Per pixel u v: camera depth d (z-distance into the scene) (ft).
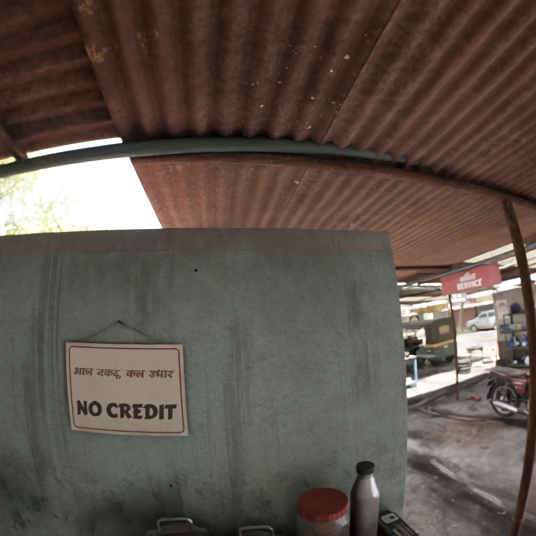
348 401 2.062
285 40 1.475
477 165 2.865
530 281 3.015
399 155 2.732
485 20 1.019
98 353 1.766
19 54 1.112
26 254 1.825
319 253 2.326
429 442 9.874
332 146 2.616
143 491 1.578
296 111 2.179
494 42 1.171
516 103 1.665
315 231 2.370
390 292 2.373
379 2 1.128
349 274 2.334
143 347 1.850
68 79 1.529
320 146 2.590
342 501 1.451
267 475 1.797
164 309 1.977
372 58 1.552
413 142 2.496
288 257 2.264
